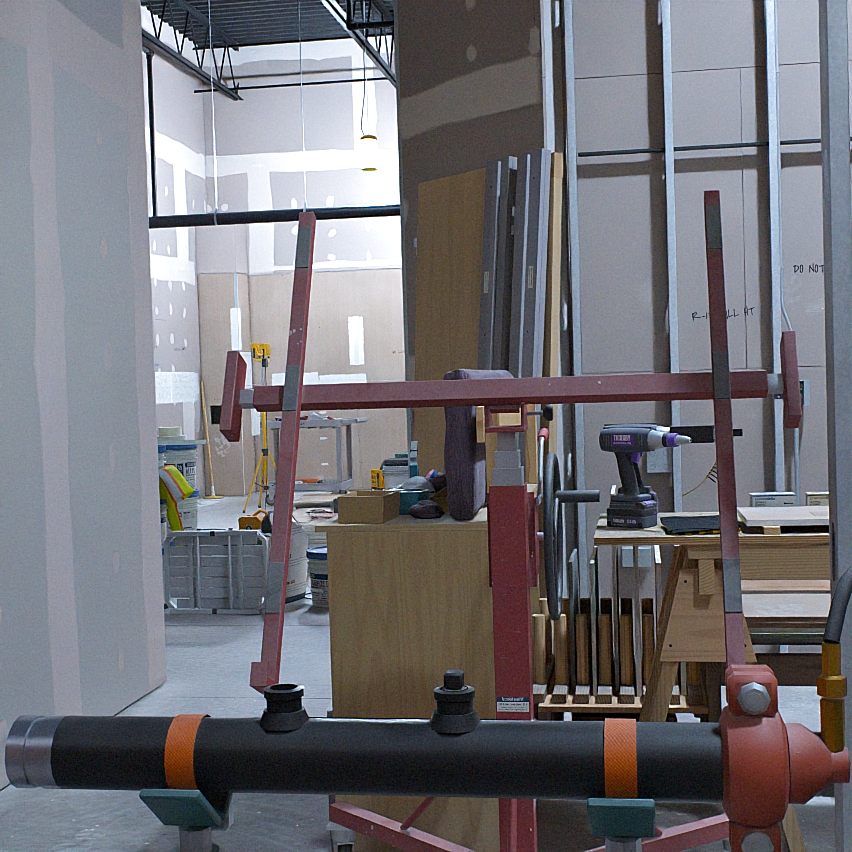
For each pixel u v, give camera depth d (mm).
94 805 3851
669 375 2588
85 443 4669
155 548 5310
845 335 2095
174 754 1050
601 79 5406
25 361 4228
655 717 3274
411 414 5953
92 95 4807
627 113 5395
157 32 13272
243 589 7014
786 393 2507
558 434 5444
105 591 4810
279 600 2505
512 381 2637
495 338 5404
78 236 4655
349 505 3340
